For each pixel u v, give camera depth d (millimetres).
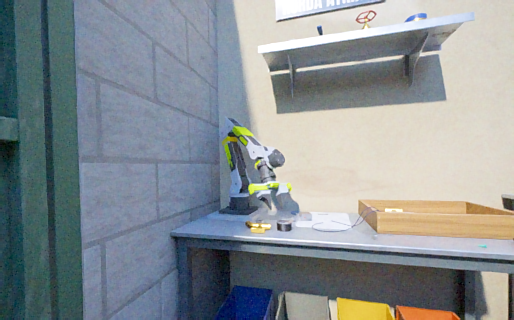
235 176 1007
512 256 544
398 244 623
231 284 1219
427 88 965
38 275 421
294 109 1111
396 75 994
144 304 675
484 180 921
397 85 994
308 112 1094
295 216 994
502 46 896
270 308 1008
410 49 950
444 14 943
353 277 1059
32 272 413
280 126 1131
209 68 1112
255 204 1174
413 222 700
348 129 1050
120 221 597
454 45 937
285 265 1141
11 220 407
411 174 988
